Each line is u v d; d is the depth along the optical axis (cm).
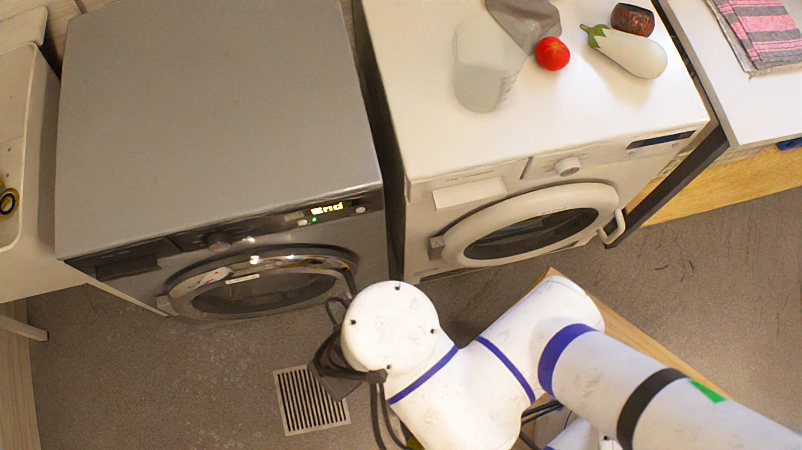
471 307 171.3
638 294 172.3
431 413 57.2
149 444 157.1
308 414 160.9
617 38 95.0
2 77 107.3
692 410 40.5
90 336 167.3
